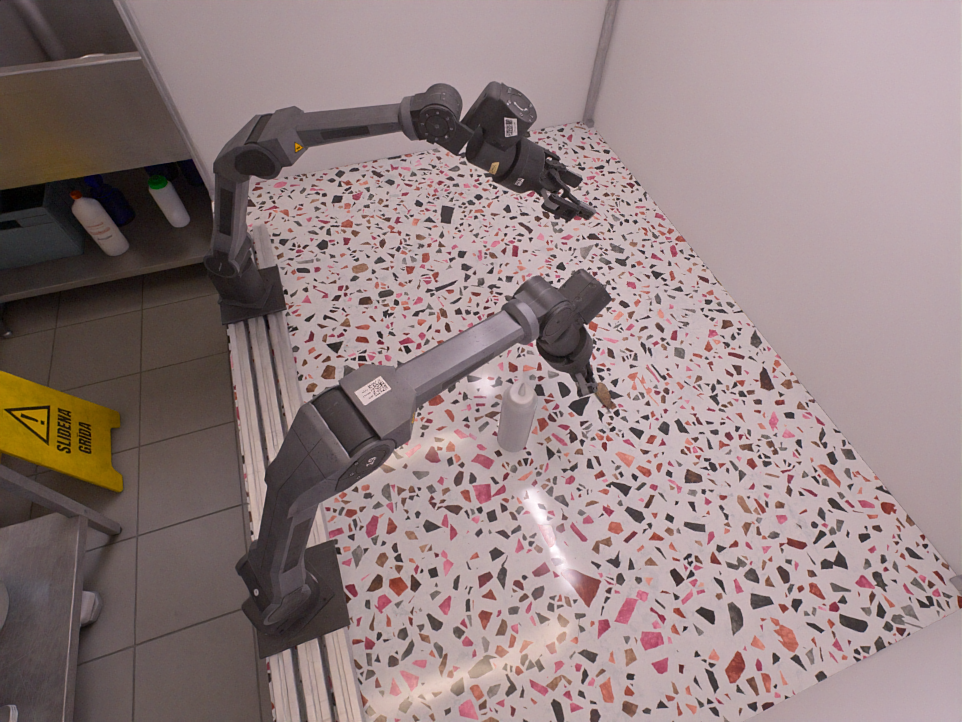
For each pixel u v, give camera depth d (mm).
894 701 555
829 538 870
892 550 862
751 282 1094
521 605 795
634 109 1310
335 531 846
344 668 715
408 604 790
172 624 1396
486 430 957
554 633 775
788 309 1021
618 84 1344
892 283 814
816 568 842
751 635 784
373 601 790
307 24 1076
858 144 805
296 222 1245
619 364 1050
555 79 1385
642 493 901
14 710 1105
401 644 760
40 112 1339
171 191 1826
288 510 497
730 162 1059
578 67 1380
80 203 1690
